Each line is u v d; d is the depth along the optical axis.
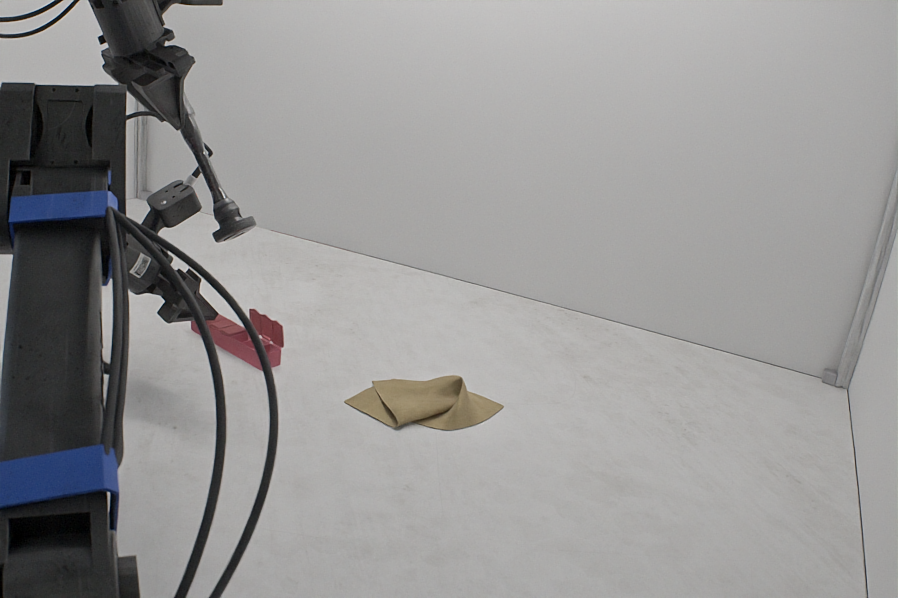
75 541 0.323
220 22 1.362
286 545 0.610
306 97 1.328
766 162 1.037
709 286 1.122
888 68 0.931
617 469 0.785
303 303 1.113
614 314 1.199
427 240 1.305
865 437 0.836
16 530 0.325
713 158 1.068
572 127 1.144
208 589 0.549
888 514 0.637
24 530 0.328
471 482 0.732
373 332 1.045
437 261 1.308
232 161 1.437
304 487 0.690
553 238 1.207
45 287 0.407
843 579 0.640
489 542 0.648
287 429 0.781
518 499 0.714
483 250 1.265
